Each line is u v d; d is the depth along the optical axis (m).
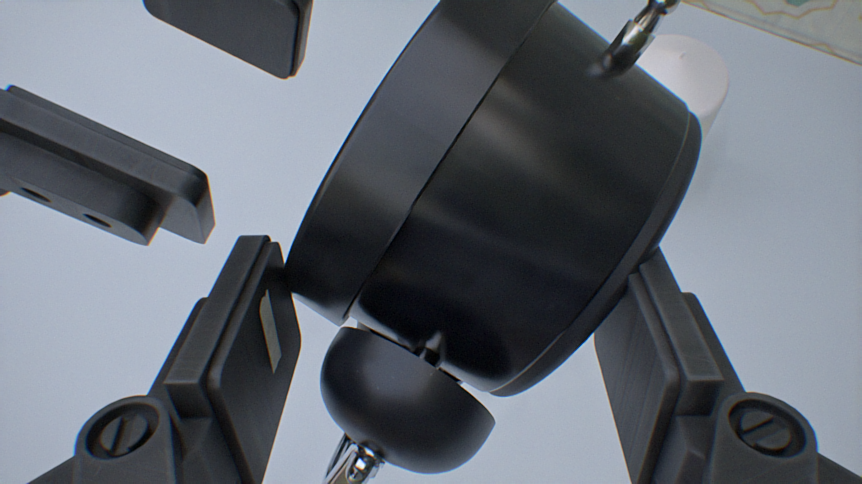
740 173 0.485
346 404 0.106
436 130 0.095
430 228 0.102
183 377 0.085
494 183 0.099
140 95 0.594
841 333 0.423
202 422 0.088
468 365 0.120
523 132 0.099
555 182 0.100
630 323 0.102
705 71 0.379
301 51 0.144
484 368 0.118
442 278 0.106
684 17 0.559
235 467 0.098
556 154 0.100
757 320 0.433
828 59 0.522
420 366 0.104
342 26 0.604
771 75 0.521
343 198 0.099
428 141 0.095
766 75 0.522
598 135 0.102
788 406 0.081
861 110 0.497
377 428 0.104
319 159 0.537
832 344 0.420
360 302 0.118
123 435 0.082
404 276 0.108
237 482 0.099
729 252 0.457
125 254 0.517
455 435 0.105
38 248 0.530
